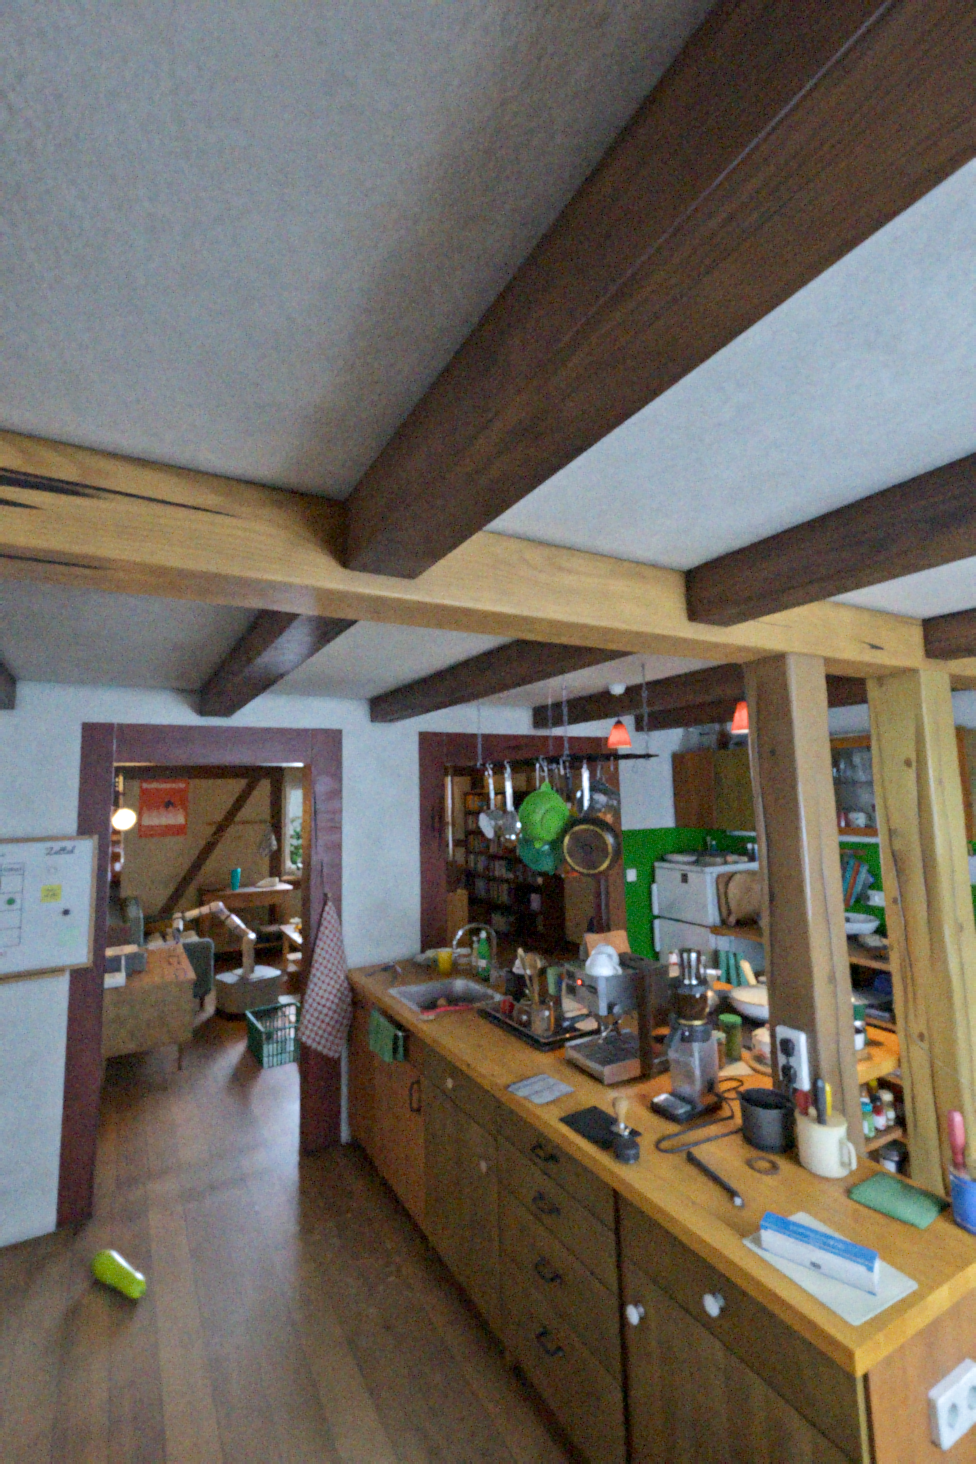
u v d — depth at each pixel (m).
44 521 1.017
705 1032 1.944
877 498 1.289
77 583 1.176
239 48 0.507
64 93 0.537
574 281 0.623
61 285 0.732
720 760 4.614
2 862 2.912
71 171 0.602
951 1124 1.456
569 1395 1.815
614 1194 1.691
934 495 1.200
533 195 0.634
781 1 0.433
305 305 0.767
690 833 5.039
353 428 1.022
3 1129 2.829
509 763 3.120
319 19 0.490
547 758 2.820
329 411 0.976
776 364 0.895
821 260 0.546
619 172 0.571
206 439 1.045
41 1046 2.922
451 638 2.406
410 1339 2.253
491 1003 2.963
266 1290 2.493
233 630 2.220
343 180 0.615
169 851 7.505
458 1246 2.397
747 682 2.050
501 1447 1.881
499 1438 1.907
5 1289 2.547
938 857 2.203
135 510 1.083
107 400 0.940
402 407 0.970
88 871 3.066
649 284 0.566
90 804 3.107
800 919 1.865
